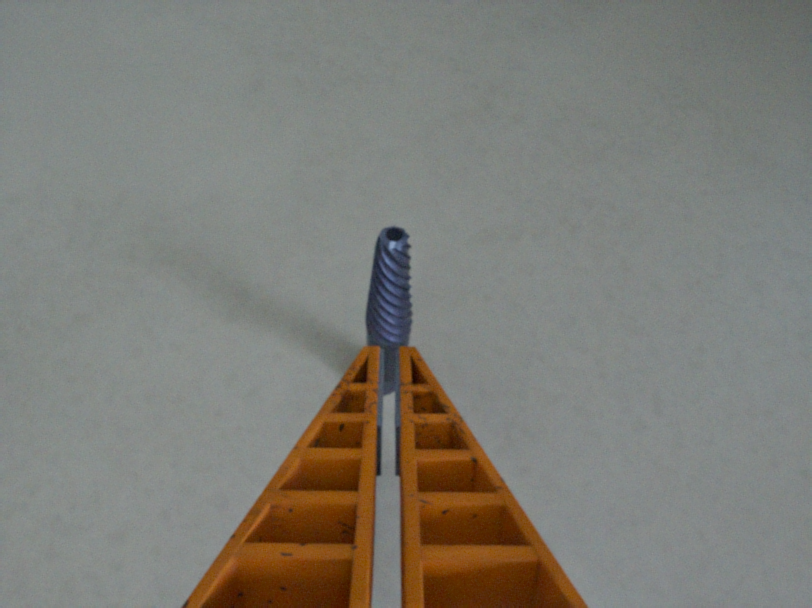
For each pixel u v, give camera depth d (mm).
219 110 345
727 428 258
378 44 380
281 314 279
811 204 325
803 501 244
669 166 336
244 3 397
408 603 91
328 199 315
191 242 298
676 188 327
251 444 248
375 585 222
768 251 308
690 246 308
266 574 101
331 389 261
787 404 265
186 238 299
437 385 150
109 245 295
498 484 116
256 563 100
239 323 276
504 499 113
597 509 239
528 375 268
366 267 294
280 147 332
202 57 368
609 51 385
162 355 266
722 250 307
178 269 290
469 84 364
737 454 253
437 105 354
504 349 274
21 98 345
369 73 366
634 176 331
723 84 373
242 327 275
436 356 271
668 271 299
